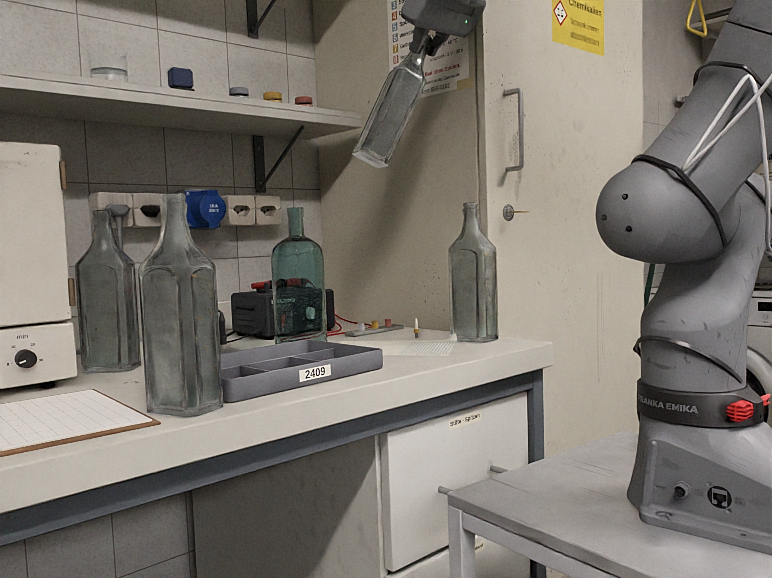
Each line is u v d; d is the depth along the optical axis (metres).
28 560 1.179
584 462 0.925
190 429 0.676
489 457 1.051
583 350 1.454
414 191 1.348
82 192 1.220
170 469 0.684
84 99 1.045
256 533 1.170
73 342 0.879
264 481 1.137
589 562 0.671
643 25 2.602
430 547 0.966
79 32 1.207
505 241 1.257
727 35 0.660
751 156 0.660
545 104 1.329
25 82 0.970
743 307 0.723
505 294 1.263
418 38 1.114
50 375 0.861
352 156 1.480
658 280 2.758
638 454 0.781
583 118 1.424
